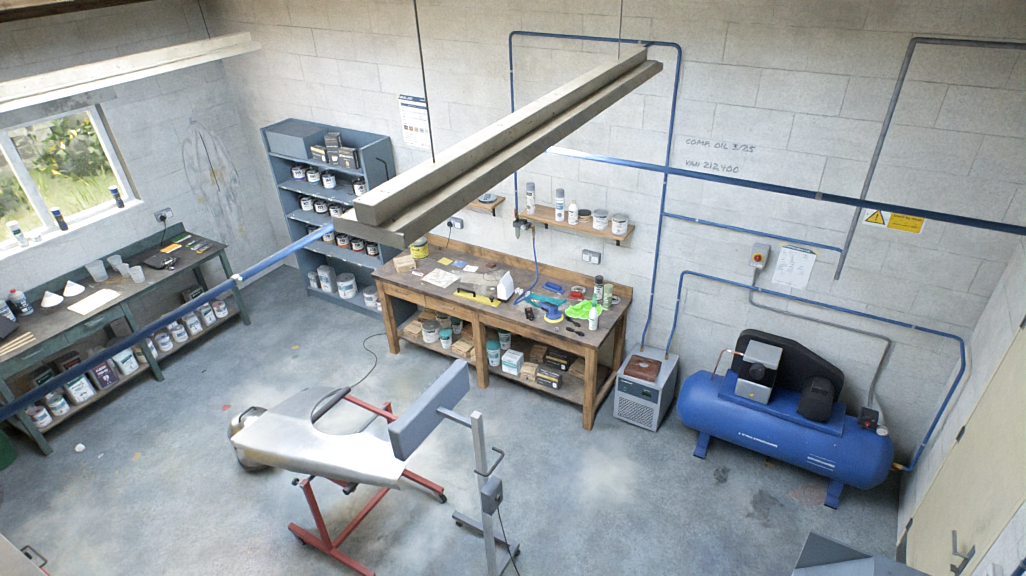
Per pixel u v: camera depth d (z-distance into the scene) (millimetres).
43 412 4526
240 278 1386
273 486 4236
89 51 4647
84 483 4309
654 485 4144
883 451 3638
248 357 5465
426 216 1408
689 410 4131
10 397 4219
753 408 3940
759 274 3938
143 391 5120
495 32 4013
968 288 3338
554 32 3803
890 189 3282
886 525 3829
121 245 5239
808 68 3185
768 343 3921
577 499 4066
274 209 6418
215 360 5444
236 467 4390
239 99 5766
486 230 4988
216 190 5843
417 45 4390
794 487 4094
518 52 4002
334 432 4653
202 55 3519
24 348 4214
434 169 1471
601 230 4177
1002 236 3126
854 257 3568
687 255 4139
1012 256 3140
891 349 3742
